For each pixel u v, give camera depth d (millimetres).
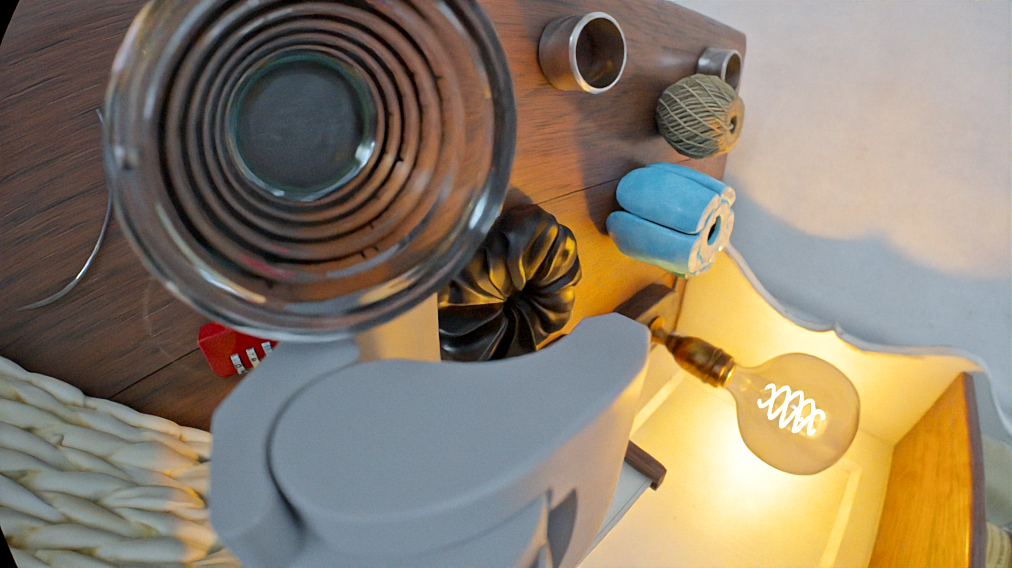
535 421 64
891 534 239
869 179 483
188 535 53
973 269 416
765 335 430
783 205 600
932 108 376
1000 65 285
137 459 53
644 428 388
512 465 53
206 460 84
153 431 66
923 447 277
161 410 75
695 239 238
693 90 235
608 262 307
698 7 527
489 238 186
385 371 67
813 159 530
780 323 408
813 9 419
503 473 51
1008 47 267
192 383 86
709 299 465
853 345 357
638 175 255
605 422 76
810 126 510
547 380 77
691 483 334
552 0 154
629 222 254
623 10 192
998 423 258
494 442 57
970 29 291
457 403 64
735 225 681
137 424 62
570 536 87
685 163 341
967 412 229
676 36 243
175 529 50
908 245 479
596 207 262
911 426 334
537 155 198
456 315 176
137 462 53
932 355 296
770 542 279
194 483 70
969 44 302
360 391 59
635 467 225
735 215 672
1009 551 143
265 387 50
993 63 291
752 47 508
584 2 169
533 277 211
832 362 380
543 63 166
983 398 265
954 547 150
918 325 510
